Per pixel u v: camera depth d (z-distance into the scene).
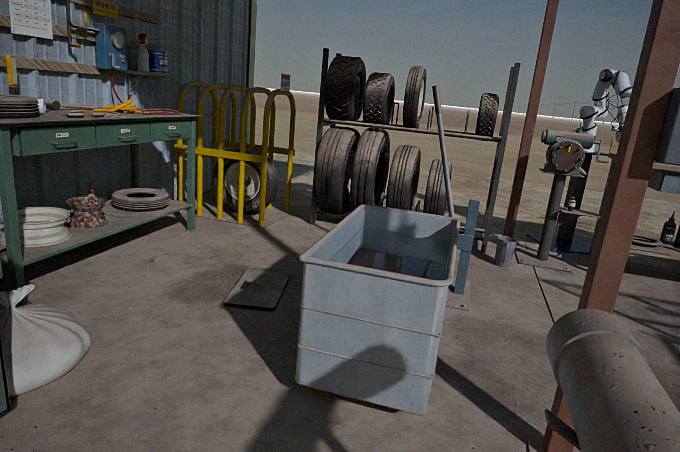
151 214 3.207
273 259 3.203
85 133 2.466
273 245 3.488
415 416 1.738
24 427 1.491
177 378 1.824
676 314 2.915
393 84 3.926
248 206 4.154
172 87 4.107
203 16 4.380
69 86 3.052
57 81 2.960
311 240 3.692
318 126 3.908
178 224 3.770
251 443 1.527
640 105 1.248
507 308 2.771
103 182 3.495
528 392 1.953
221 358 1.988
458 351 2.231
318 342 1.646
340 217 4.123
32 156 2.874
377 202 4.158
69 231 2.691
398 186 3.721
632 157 1.284
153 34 3.757
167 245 3.272
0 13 2.530
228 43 4.890
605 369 0.743
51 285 2.496
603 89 3.824
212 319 2.309
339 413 1.715
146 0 3.613
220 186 3.926
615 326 0.868
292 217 4.306
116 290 2.515
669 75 1.213
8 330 1.624
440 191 3.680
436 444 1.603
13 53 2.643
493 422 1.744
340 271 1.556
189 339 2.110
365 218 2.442
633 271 3.691
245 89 4.055
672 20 1.182
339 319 1.601
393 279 1.512
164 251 3.153
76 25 2.931
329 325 1.617
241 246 3.399
